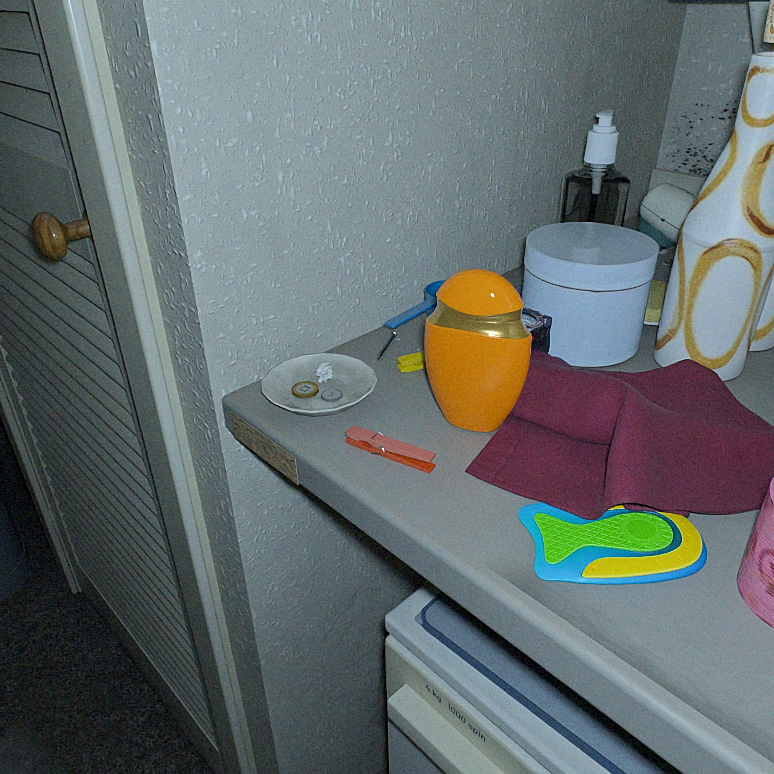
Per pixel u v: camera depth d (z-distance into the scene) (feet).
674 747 1.055
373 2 1.749
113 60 1.552
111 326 2.197
